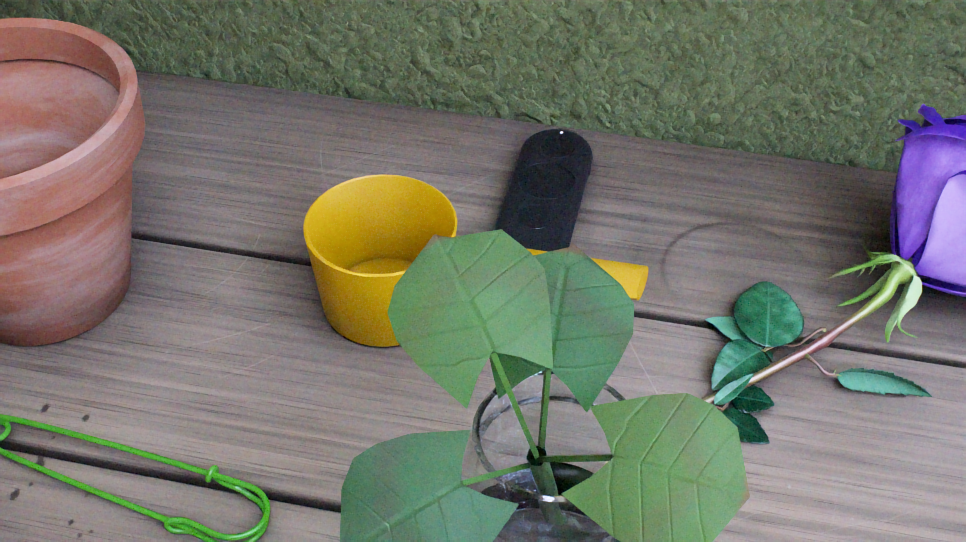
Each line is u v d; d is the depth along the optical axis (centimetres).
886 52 63.2
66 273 53.7
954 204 53.4
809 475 52.1
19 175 48.3
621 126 69.9
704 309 58.9
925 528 50.2
